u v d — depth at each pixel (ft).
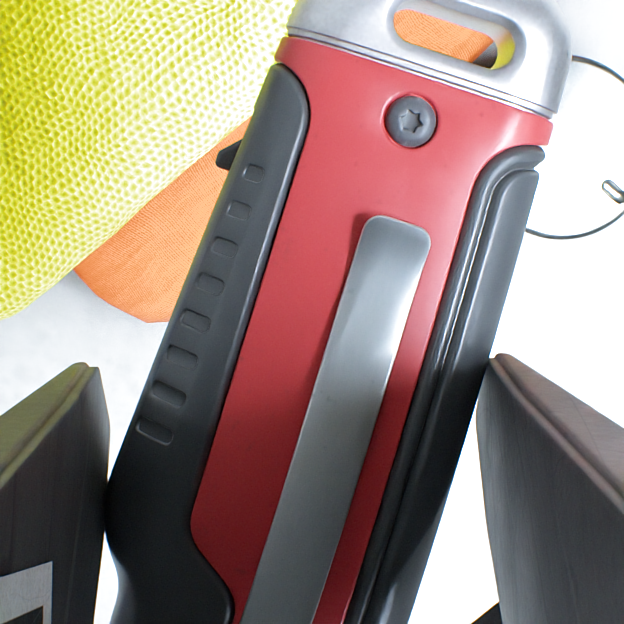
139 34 0.936
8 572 0.340
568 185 0.953
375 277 0.452
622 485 0.319
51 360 1.064
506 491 0.443
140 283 1.005
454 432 0.464
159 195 0.992
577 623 0.352
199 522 0.460
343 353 0.452
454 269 0.456
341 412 0.452
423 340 0.456
